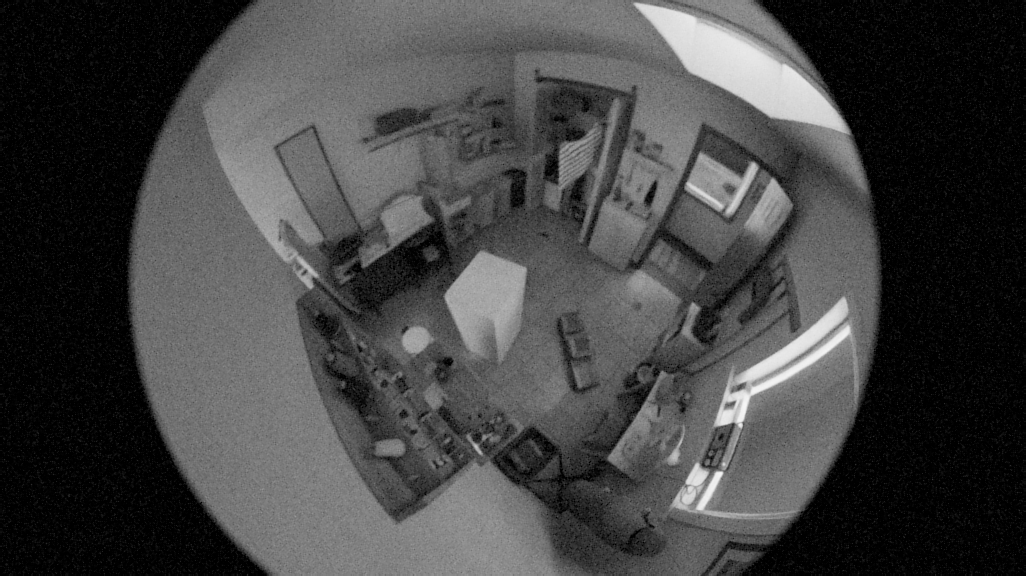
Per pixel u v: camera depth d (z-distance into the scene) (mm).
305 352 385
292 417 209
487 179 3144
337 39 293
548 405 1870
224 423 73
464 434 1090
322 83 982
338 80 1090
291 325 386
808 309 366
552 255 2997
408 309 2514
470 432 1076
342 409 370
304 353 378
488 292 1441
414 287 2707
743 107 718
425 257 2394
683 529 303
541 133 2722
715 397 849
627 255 2500
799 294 469
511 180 3124
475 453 1023
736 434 506
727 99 836
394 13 269
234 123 372
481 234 3273
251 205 1107
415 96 1728
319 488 146
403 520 223
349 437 313
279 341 301
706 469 510
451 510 375
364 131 1582
